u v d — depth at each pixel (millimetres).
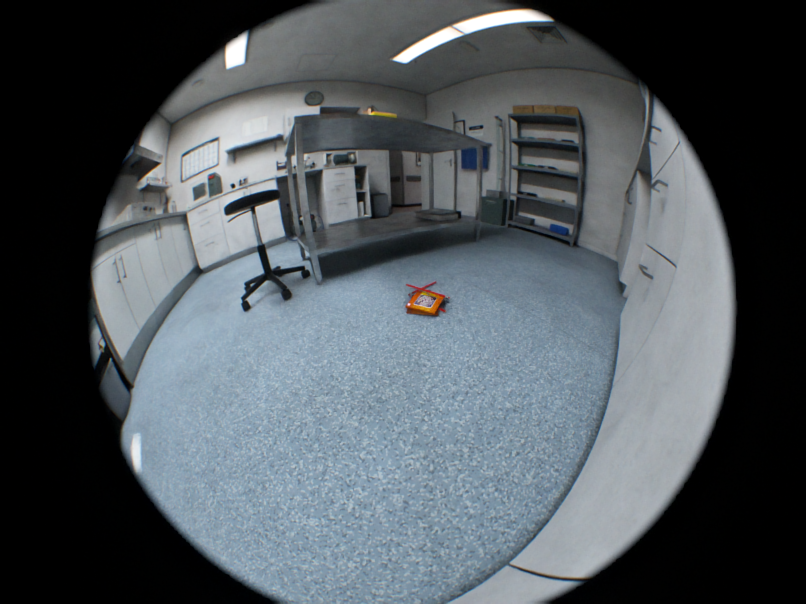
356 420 408
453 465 315
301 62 814
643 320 260
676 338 95
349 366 551
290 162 1001
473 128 2343
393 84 2050
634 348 263
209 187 1247
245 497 183
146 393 239
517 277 1040
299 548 126
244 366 519
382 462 325
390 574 111
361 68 1389
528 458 298
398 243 1648
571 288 932
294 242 2125
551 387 443
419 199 5150
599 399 367
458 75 1656
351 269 1183
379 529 200
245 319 758
